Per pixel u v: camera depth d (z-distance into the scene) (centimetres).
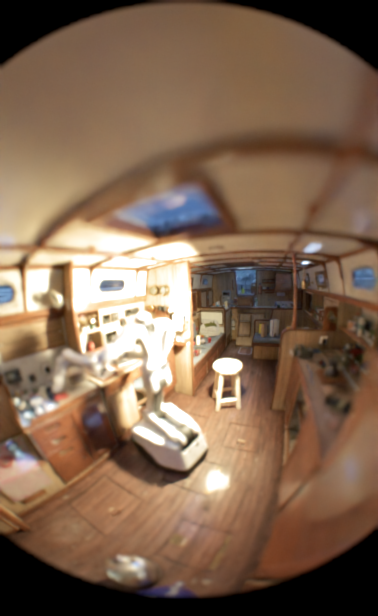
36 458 60.1
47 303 122.1
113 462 111.2
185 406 208.8
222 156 28.4
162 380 128.7
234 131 22.4
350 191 30.4
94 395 117.1
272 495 67.8
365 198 29.6
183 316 216.2
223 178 41.0
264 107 14.9
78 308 151.0
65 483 66.4
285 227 78.8
